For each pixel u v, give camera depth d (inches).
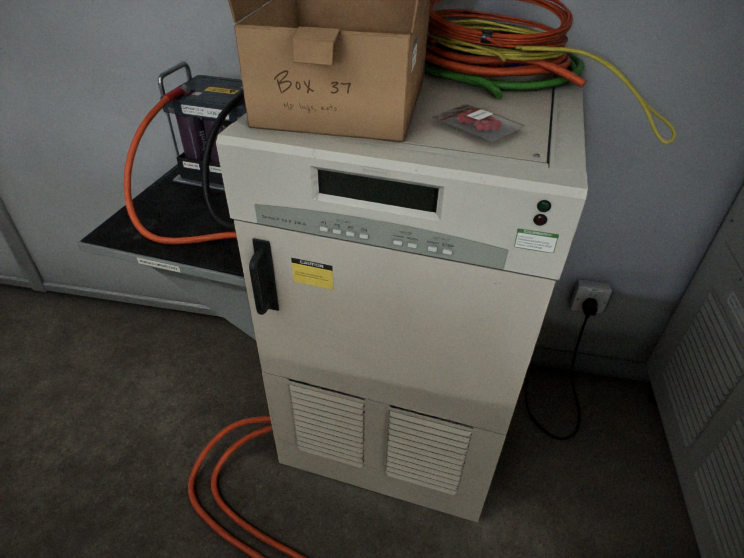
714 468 43.21
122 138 55.39
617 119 44.05
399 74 25.47
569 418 58.31
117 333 68.15
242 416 58.27
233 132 28.54
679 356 51.82
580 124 29.66
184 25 46.32
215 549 47.17
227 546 47.38
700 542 43.89
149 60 49.11
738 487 39.56
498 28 39.05
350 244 29.97
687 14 38.33
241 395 60.51
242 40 25.95
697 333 48.85
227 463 53.79
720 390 43.73
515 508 50.27
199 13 45.39
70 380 62.08
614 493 51.51
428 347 33.34
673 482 52.45
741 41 38.73
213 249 37.59
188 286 41.13
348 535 48.20
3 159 60.61
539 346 62.51
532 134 28.60
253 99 27.85
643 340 58.73
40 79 52.79
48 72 52.09
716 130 43.03
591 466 53.76
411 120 30.00
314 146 27.25
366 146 27.28
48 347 66.17
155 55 48.68
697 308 49.64
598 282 54.69
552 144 27.60
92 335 67.84
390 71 25.47
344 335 35.11
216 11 44.99
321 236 30.31
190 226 39.87
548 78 35.71
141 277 68.93
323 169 27.46
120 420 57.77
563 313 58.56
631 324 57.63
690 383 48.60
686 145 44.27
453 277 29.18
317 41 24.07
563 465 53.83
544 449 55.26
